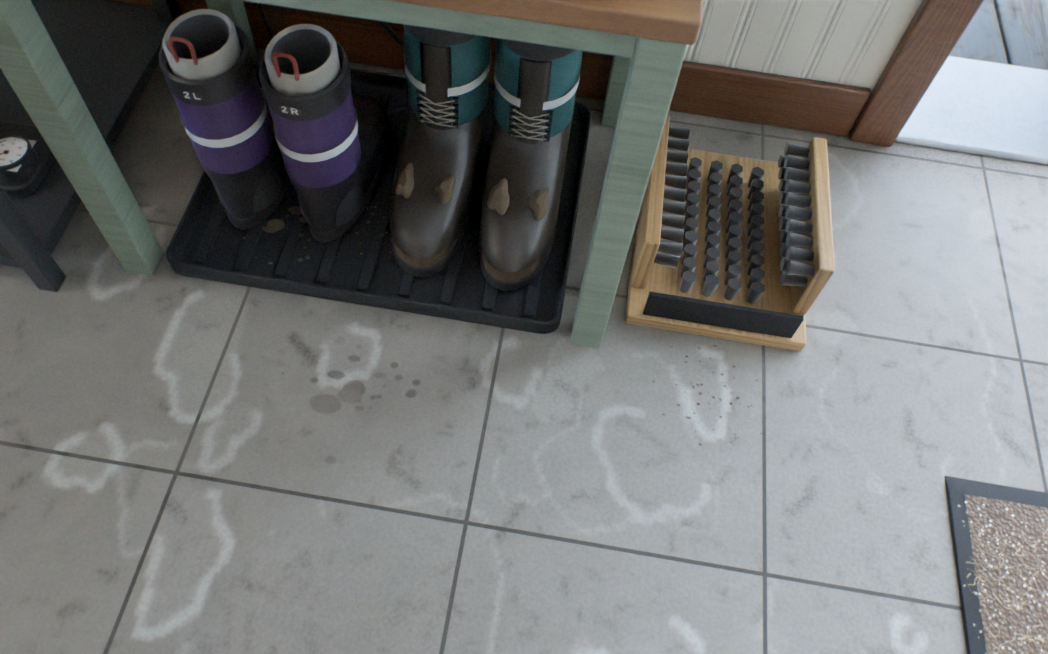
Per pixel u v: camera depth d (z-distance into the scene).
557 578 0.819
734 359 0.961
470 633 0.788
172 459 0.863
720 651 0.791
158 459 0.862
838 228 1.072
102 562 0.805
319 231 0.987
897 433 0.921
